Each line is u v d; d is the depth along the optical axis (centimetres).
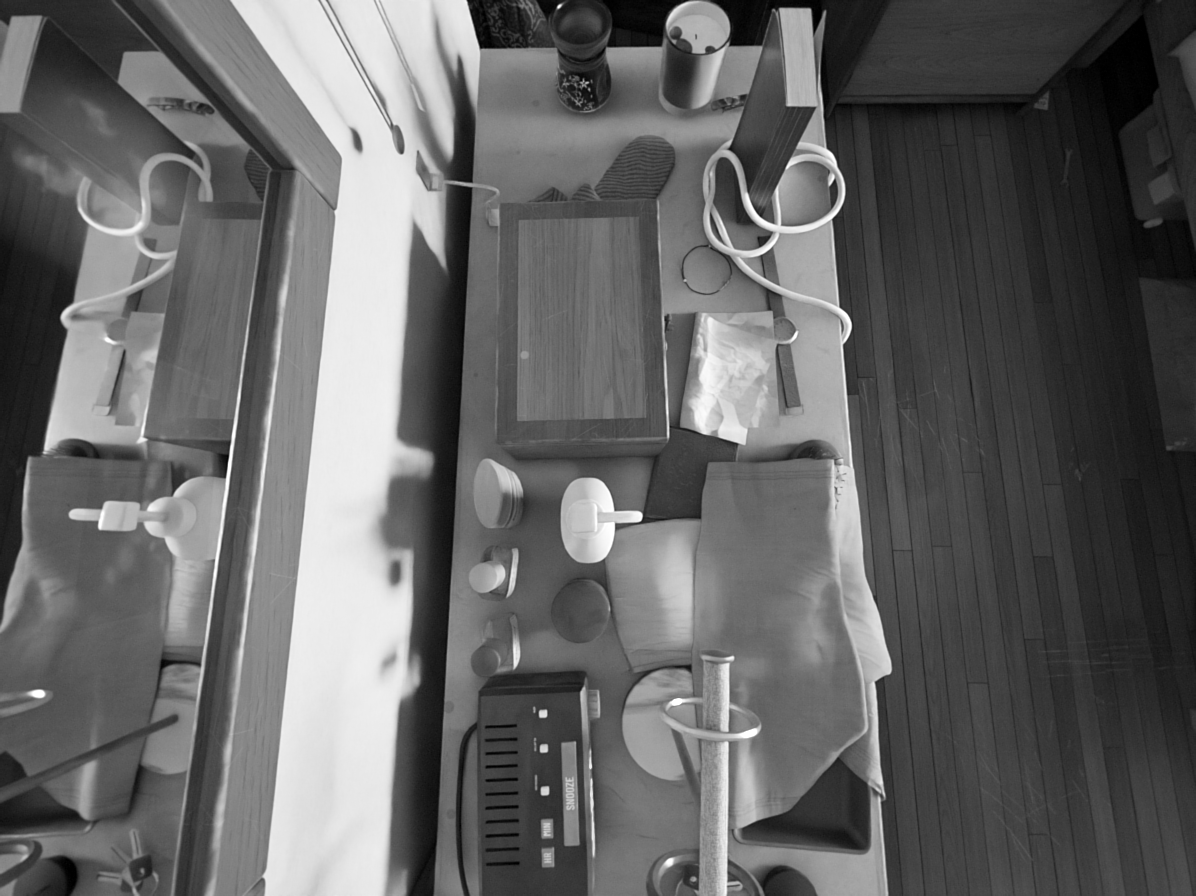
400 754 49.7
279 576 27.8
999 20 132.3
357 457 41.0
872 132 162.1
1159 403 144.8
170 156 22.0
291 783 32.5
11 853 16.1
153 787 21.2
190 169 23.0
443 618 62.7
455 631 54.9
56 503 17.4
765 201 58.5
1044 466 142.7
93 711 18.7
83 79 18.3
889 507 141.3
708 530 54.4
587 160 64.8
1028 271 153.0
